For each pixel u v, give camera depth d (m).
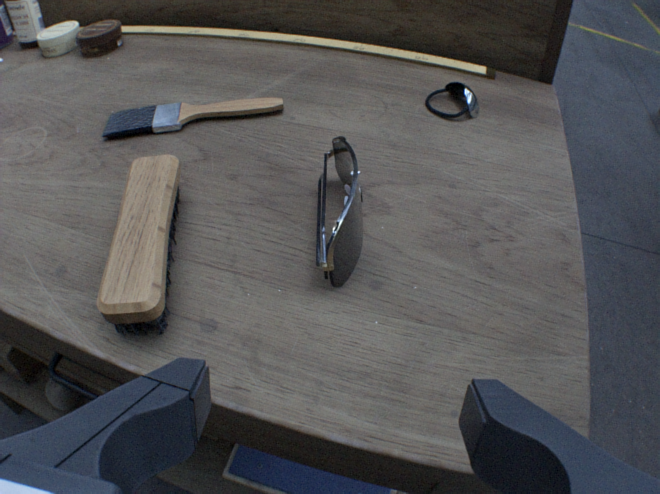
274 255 0.399
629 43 3.423
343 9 0.700
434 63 0.662
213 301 0.364
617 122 2.319
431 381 0.321
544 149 0.527
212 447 0.910
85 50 0.691
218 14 0.761
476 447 0.121
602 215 1.750
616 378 1.237
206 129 0.532
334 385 0.318
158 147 0.507
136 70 0.652
